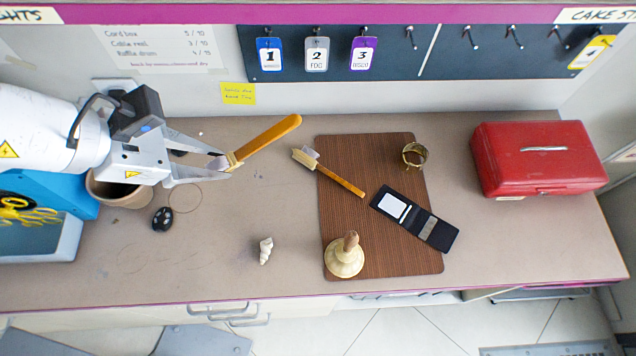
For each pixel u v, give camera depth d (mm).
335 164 814
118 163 389
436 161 834
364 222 755
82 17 291
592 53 681
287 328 1486
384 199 776
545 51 711
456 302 1460
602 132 1094
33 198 617
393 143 847
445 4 300
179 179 468
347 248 629
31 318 930
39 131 323
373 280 705
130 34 629
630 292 1452
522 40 680
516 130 784
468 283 712
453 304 1560
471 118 895
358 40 618
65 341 1426
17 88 320
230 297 679
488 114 903
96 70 702
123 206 705
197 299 674
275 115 871
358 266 701
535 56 722
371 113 888
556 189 744
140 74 719
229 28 630
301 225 749
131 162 403
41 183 576
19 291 666
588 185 750
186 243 721
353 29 633
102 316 984
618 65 819
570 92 858
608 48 730
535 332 1525
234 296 680
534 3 306
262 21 304
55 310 665
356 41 620
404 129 871
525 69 756
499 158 749
